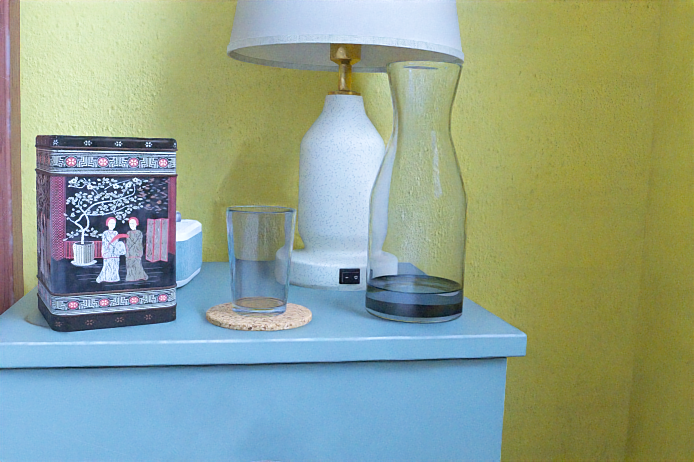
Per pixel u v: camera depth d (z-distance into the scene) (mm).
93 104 965
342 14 709
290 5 722
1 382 573
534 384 1141
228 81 995
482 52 1058
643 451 1138
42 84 949
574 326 1142
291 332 623
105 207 600
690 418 1025
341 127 816
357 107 834
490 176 1084
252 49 907
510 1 1057
